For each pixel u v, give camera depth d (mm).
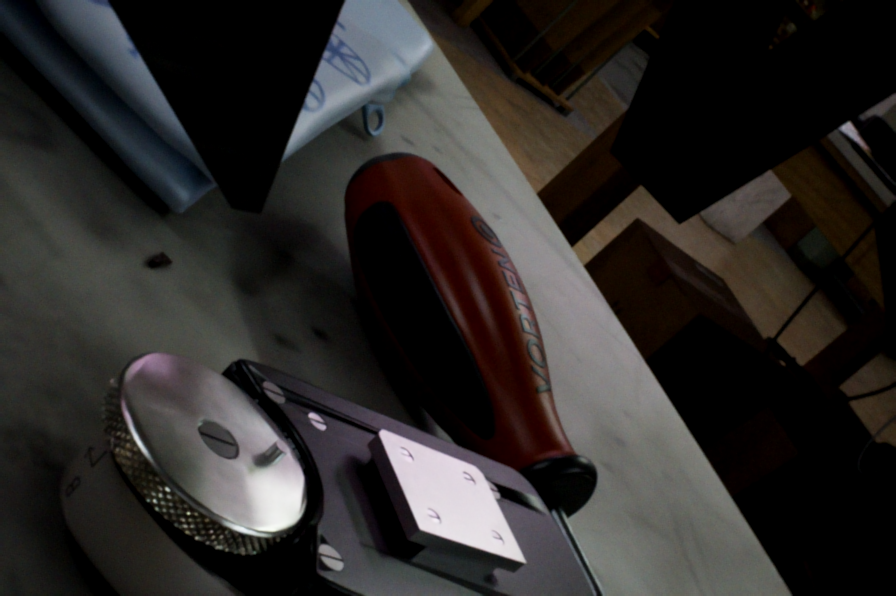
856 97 104
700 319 2130
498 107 4232
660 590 222
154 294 165
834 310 7248
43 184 163
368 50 252
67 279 152
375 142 282
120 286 160
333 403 140
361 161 266
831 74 104
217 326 172
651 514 246
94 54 172
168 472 107
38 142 170
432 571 128
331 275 213
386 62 257
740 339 2226
